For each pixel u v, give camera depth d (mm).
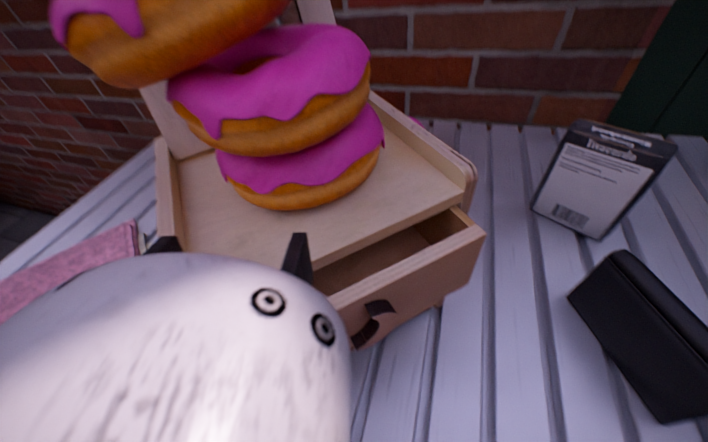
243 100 116
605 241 309
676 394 192
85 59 115
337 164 150
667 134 717
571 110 497
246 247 158
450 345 256
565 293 276
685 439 199
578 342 247
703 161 372
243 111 116
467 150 439
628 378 223
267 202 160
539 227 330
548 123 523
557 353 243
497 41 461
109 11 96
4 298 325
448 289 190
